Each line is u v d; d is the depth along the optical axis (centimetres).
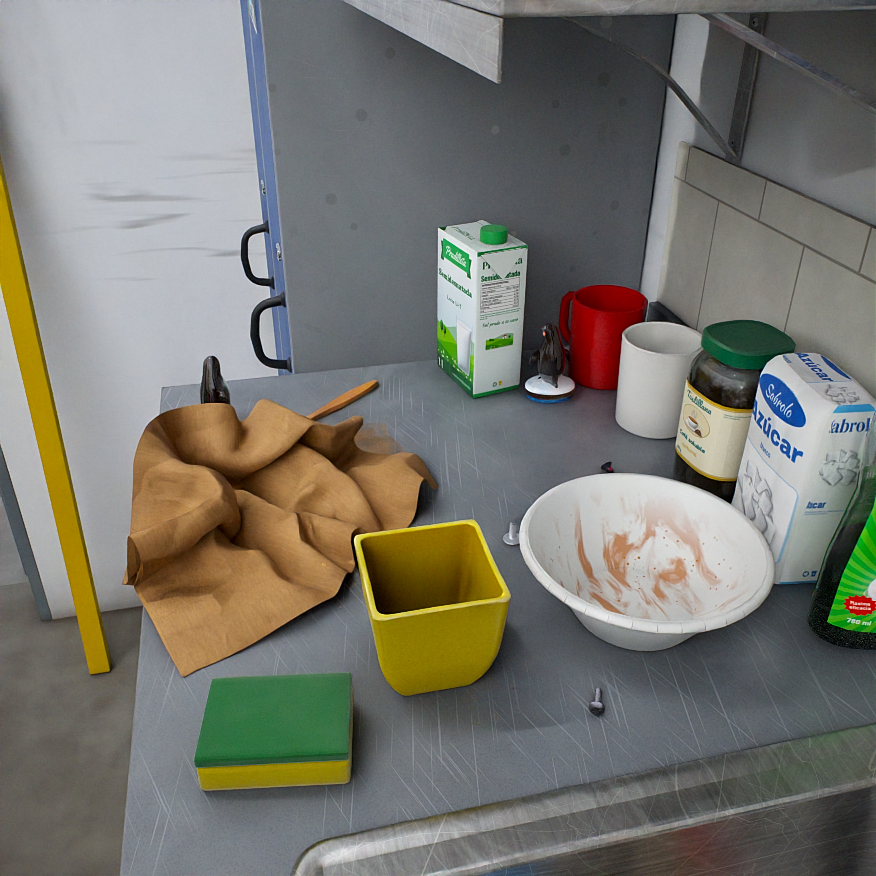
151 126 146.3
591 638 62.1
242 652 60.8
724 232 88.8
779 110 78.9
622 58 95.0
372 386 95.0
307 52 87.2
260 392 94.6
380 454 81.9
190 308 163.7
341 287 100.6
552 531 65.5
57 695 173.0
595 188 101.9
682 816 49.5
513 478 80.1
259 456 73.8
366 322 103.5
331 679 54.7
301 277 98.8
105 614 193.2
